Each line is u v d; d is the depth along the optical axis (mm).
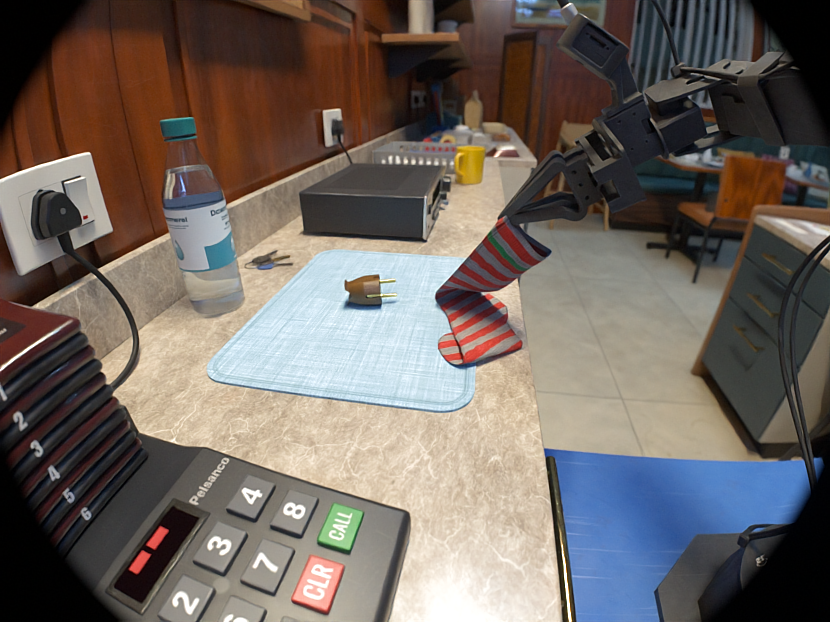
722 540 342
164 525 177
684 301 2298
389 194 625
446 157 1148
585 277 2598
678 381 1642
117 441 196
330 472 255
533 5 3185
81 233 342
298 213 777
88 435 178
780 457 1216
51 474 154
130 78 381
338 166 975
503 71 3167
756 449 1272
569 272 2669
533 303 2277
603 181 253
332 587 163
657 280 2563
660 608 294
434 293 479
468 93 3656
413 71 1989
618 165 246
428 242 648
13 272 289
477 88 3621
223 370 345
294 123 800
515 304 460
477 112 2628
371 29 1247
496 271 387
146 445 228
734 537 342
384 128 1543
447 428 291
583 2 3100
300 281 508
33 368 148
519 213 347
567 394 1589
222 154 579
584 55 262
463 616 177
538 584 190
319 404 313
